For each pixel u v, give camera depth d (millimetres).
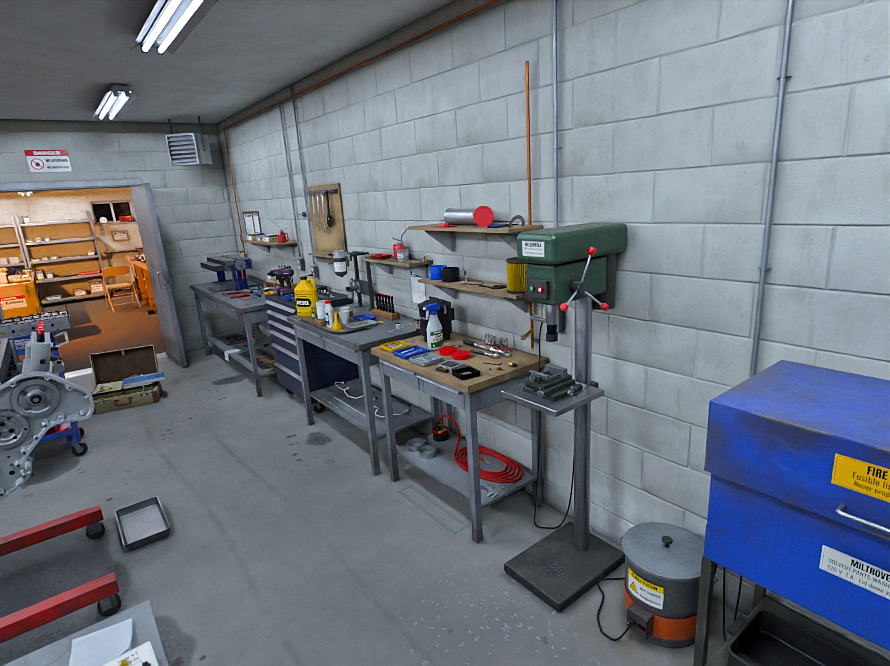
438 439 3334
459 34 2726
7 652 2178
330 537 2782
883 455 1182
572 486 2650
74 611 2234
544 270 1970
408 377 2857
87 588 2268
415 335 3326
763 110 1700
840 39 1509
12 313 7005
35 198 10284
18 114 4936
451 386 2489
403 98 3226
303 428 4128
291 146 4698
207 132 6231
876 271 1556
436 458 3130
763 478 1410
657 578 1922
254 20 2803
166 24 2616
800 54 1591
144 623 1176
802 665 1694
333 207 4253
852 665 1620
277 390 4994
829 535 1318
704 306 1994
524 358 2717
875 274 1559
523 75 2449
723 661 1728
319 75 4011
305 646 2114
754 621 1793
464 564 2518
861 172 1535
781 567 1432
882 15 1428
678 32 1859
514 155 2599
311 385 4256
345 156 3955
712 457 1514
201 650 2127
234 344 5960
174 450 3896
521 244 1995
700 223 1945
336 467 3499
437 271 3086
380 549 2663
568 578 2318
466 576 2439
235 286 5521
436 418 3597
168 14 2388
